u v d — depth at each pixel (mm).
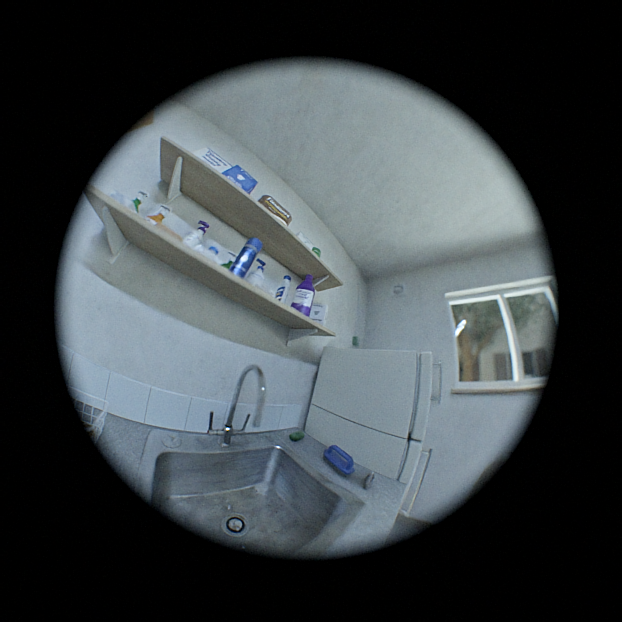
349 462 304
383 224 979
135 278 269
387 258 1304
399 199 738
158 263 329
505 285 524
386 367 522
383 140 430
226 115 357
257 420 270
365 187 752
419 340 1000
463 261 876
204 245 457
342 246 1350
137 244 248
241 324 548
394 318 1269
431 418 646
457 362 739
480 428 350
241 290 401
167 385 307
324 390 682
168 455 169
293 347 733
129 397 196
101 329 173
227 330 502
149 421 218
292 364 712
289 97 290
